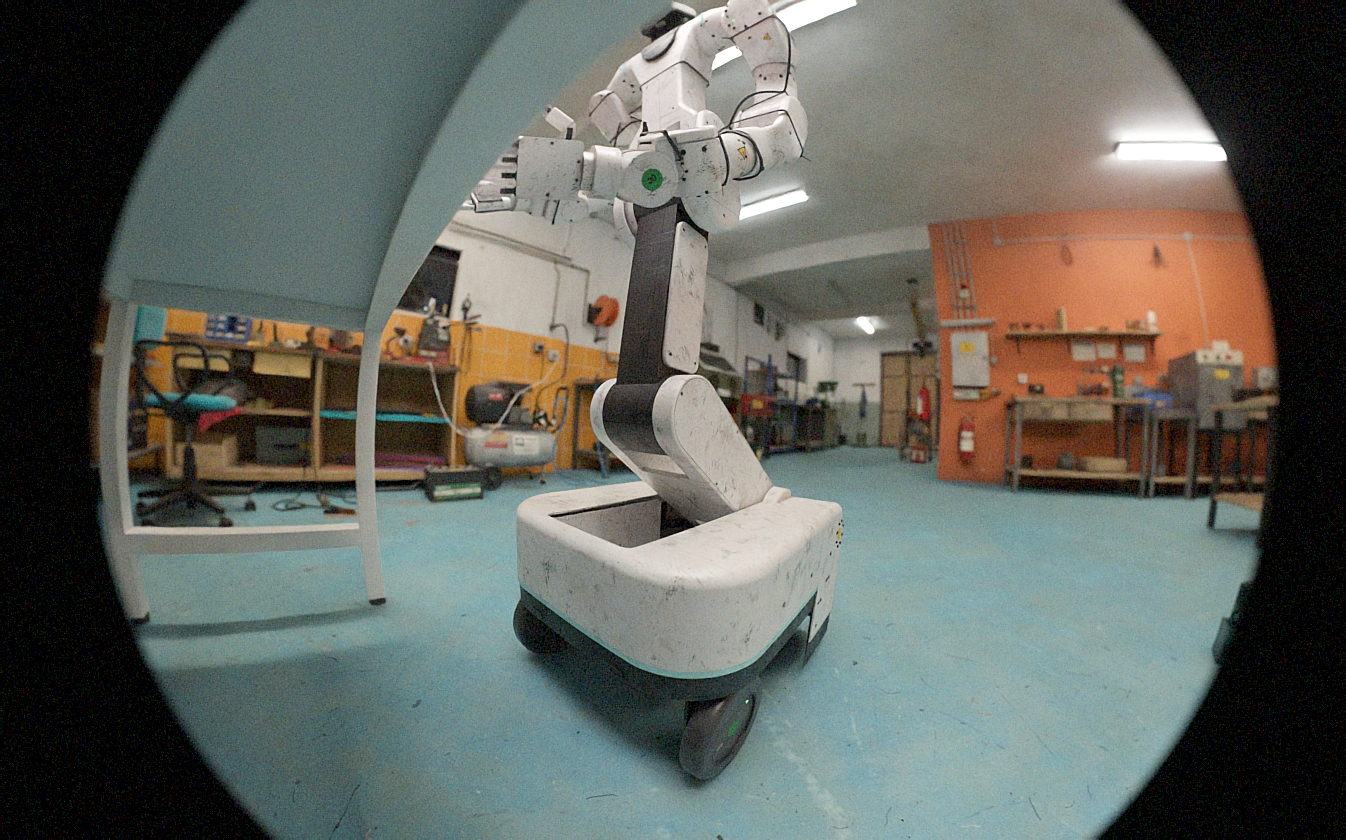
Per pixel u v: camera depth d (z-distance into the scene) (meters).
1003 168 2.168
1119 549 0.898
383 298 0.476
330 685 0.371
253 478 1.092
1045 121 1.478
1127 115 0.980
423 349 2.065
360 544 0.667
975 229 3.072
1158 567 0.636
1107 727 0.236
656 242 0.604
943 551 1.302
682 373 0.610
